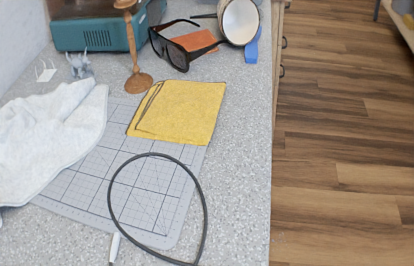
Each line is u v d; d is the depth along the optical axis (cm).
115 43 63.2
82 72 60.7
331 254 123.8
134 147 45.7
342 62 225.3
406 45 244.1
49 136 45.9
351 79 209.6
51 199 39.5
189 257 33.8
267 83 55.4
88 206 38.6
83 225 37.0
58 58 67.5
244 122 48.6
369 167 154.3
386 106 187.7
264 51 63.2
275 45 130.9
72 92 51.2
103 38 63.0
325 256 123.5
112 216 36.9
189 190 39.8
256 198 38.7
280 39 129.1
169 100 51.3
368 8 298.3
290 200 144.6
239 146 45.1
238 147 45.0
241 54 62.8
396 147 162.4
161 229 36.0
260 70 58.4
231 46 65.2
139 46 63.2
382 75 212.2
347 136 171.2
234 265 32.8
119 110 51.9
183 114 48.7
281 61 228.6
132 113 51.2
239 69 59.0
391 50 237.6
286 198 145.5
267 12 76.7
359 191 144.5
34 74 63.6
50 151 45.5
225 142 45.8
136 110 50.8
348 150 163.7
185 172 41.9
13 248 34.4
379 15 286.7
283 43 247.4
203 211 37.9
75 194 40.0
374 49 238.6
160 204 38.5
